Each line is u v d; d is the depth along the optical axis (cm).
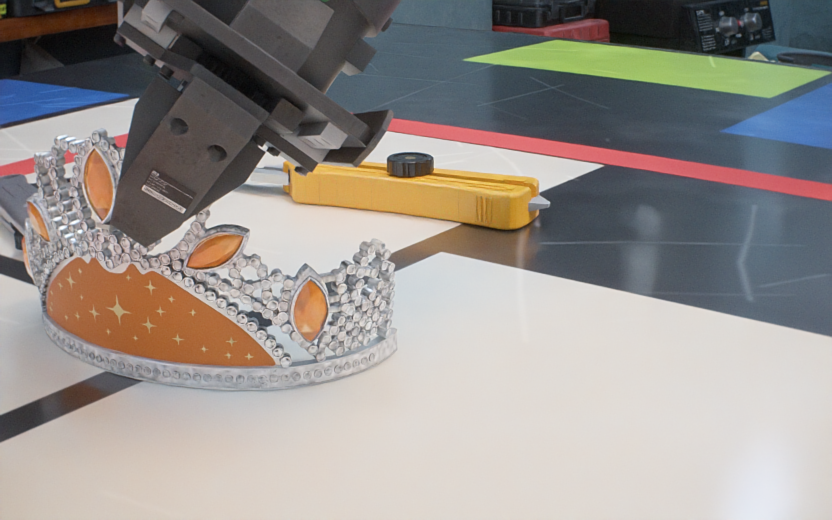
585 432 37.8
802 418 38.3
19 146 78.9
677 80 101.6
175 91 37.6
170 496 33.9
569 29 323.6
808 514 32.4
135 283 40.6
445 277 52.3
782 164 72.3
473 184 60.2
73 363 43.2
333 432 38.0
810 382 41.1
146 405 39.8
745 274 52.4
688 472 35.1
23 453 36.3
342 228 59.5
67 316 43.6
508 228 58.8
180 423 38.5
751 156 74.3
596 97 93.4
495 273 52.8
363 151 35.6
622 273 52.6
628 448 36.7
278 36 34.4
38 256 44.3
